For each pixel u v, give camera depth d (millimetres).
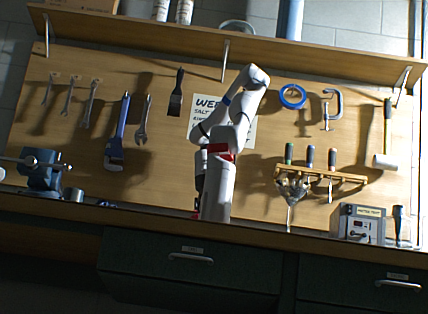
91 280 2398
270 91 2721
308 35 2850
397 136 2678
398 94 2747
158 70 2729
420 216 2541
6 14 2810
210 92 2706
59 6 2585
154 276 1768
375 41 2857
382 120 2700
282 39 2581
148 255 1785
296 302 1762
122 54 2748
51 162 1768
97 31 2687
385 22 2894
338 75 2755
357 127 2683
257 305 1927
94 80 2633
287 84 2678
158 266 1776
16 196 1804
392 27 2887
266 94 2715
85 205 1806
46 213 1797
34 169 1729
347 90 2741
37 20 2670
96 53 2743
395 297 1779
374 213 2260
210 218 1899
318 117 2690
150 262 1779
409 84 2745
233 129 1995
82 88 2682
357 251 1798
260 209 2537
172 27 2581
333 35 2857
